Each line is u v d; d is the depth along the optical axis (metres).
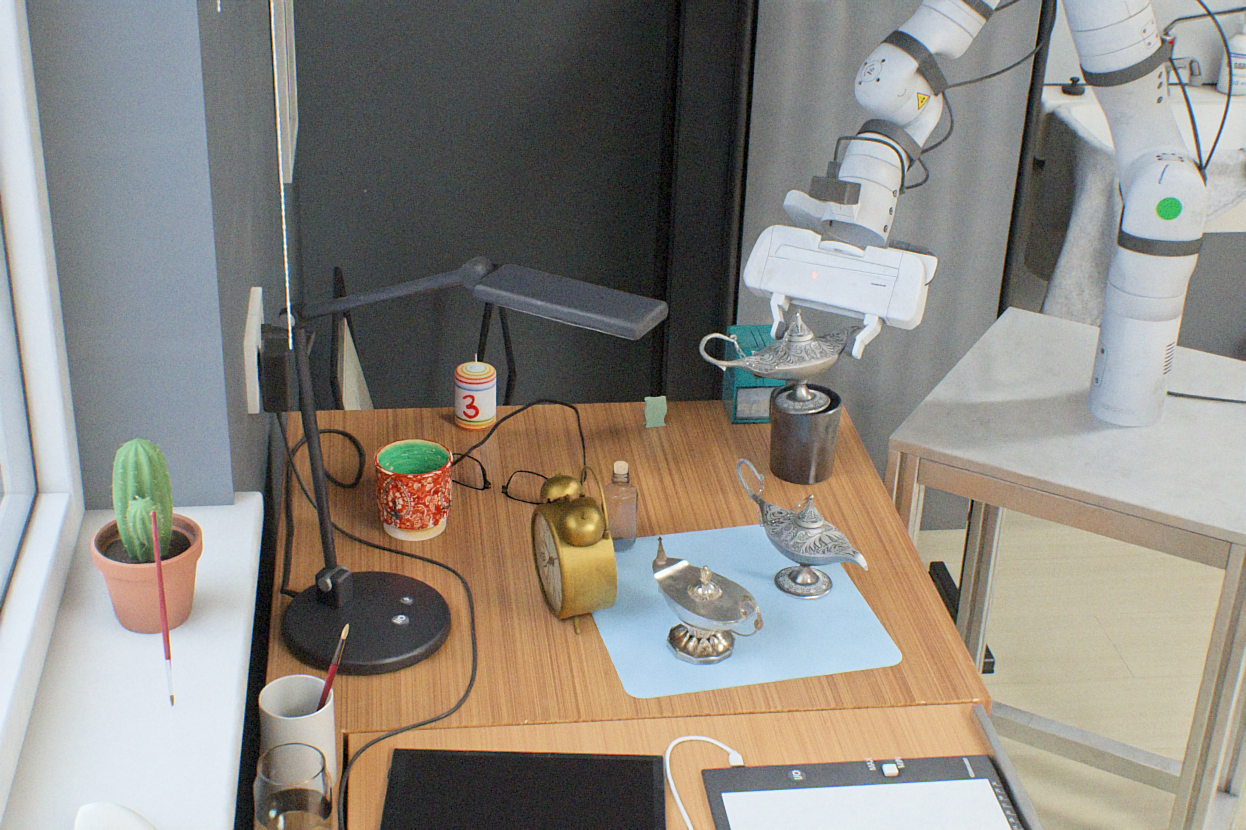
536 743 1.679
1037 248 3.198
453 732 1.689
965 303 2.939
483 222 3.265
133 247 1.580
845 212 1.947
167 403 1.653
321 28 3.068
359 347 3.348
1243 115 3.215
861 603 1.903
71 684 1.453
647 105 3.202
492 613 1.866
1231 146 3.226
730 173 2.791
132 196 1.559
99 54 1.500
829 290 1.963
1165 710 3.033
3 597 1.462
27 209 1.500
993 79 2.767
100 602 1.558
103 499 1.690
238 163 1.875
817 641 1.838
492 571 1.937
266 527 2.141
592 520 1.778
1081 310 3.071
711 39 2.944
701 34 2.940
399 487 1.948
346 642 1.776
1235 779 2.614
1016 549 3.476
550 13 3.104
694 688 1.760
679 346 3.195
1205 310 3.535
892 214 1.983
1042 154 3.228
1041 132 3.211
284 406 1.936
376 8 3.064
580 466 2.148
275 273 2.448
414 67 3.118
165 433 1.667
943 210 2.861
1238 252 3.485
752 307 2.897
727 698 1.751
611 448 2.190
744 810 1.592
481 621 1.853
